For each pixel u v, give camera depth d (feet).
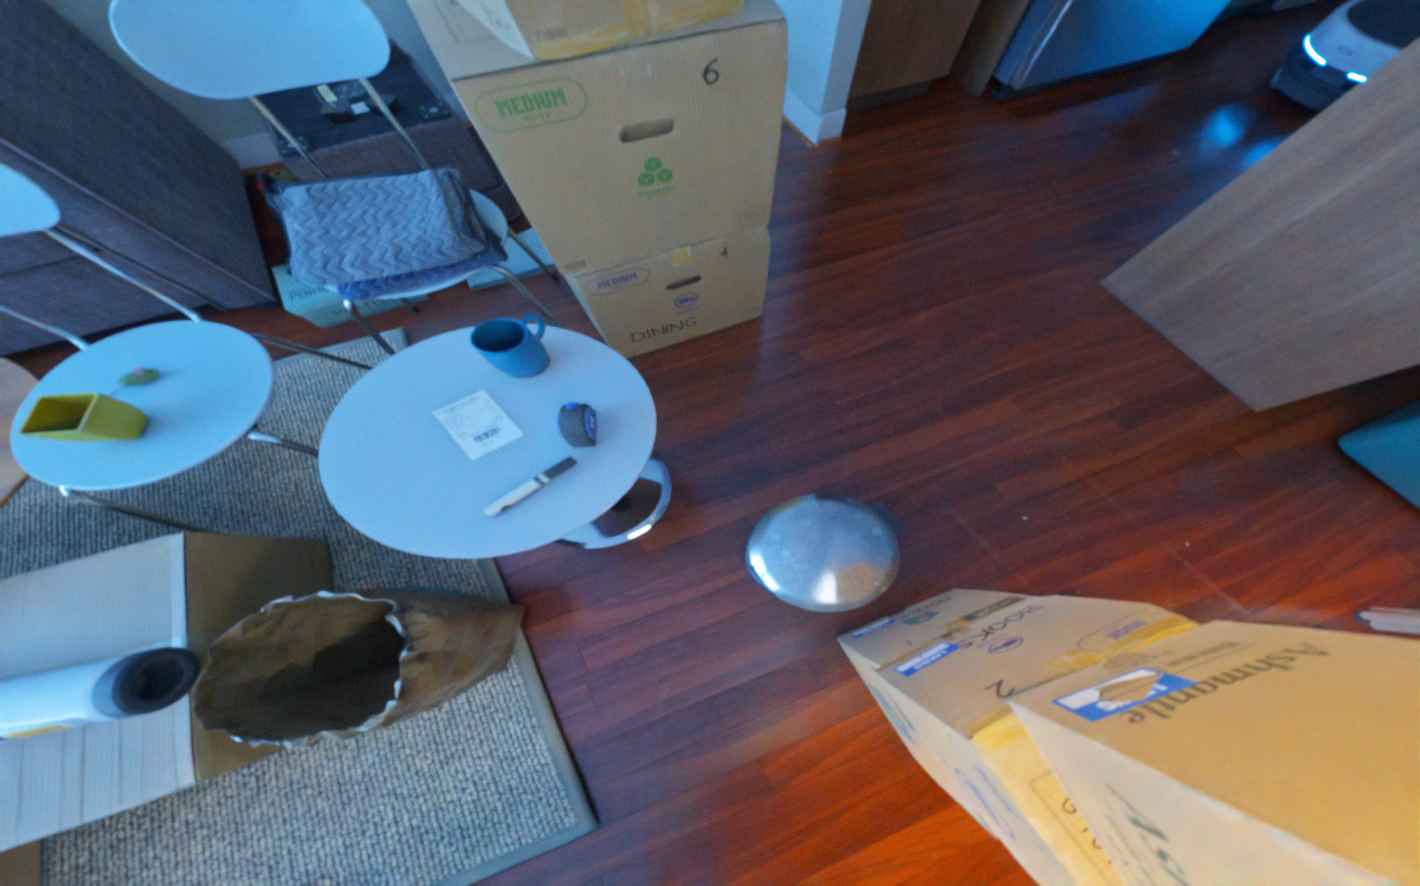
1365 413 4.261
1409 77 2.714
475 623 2.798
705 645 3.470
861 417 4.252
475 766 3.130
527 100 2.085
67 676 2.171
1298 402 4.309
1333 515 3.869
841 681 3.371
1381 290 3.232
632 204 2.817
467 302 4.806
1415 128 2.785
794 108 5.735
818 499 2.716
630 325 3.994
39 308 4.029
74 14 4.074
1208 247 3.942
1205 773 0.940
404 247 2.803
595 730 3.248
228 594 2.829
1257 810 0.819
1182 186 5.504
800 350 4.555
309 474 3.991
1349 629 3.509
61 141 3.242
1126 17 5.390
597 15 1.881
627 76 2.126
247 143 5.349
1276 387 4.039
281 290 4.367
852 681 3.371
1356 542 3.777
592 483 2.093
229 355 2.770
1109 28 5.452
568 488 2.083
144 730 2.349
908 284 4.895
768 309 4.762
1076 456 4.090
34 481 3.968
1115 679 1.425
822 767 3.158
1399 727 0.901
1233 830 0.858
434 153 4.318
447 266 2.977
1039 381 4.406
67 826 2.188
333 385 4.354
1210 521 3.850
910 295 4.835
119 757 2.302
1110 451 4.109
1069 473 4.025
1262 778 0.883
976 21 5.736
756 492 3.959
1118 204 5.381
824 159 5.711
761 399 4.330
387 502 2.058
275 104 4.213
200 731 2.380
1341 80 5.612
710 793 3.099
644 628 3.519
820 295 4.837
